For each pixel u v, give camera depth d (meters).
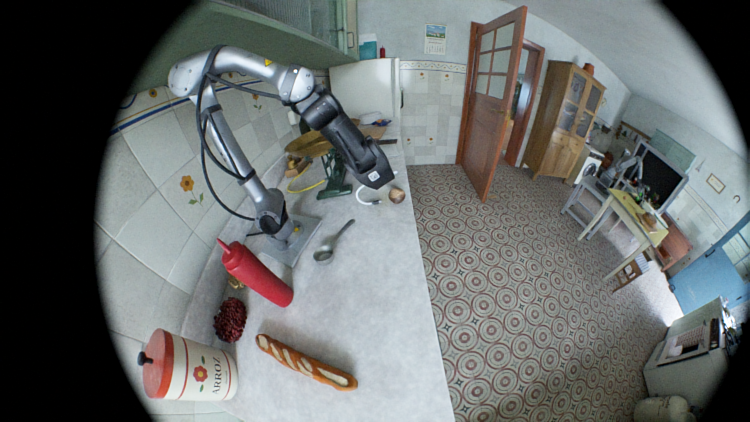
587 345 0.832
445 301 1.176
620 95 1.264
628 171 1.601
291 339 0.233
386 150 0.736
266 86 0.359
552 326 1.000
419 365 0.236
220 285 0.244
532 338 0.960
